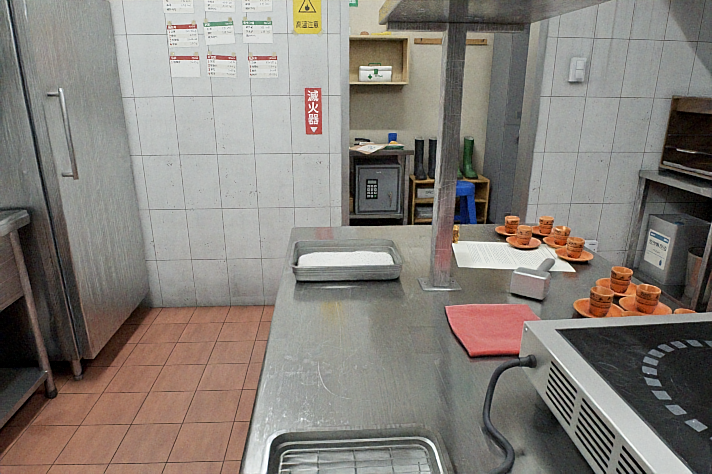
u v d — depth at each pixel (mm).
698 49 2393
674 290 2431
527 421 635
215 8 2203
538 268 1103
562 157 2538
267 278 2664
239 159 2440
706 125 2489
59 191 1704
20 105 1594
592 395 496
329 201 2541
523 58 3562
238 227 2558
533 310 953
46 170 1674
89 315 1906
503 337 839
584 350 581
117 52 2239
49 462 1555
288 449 572
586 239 2704
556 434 610
